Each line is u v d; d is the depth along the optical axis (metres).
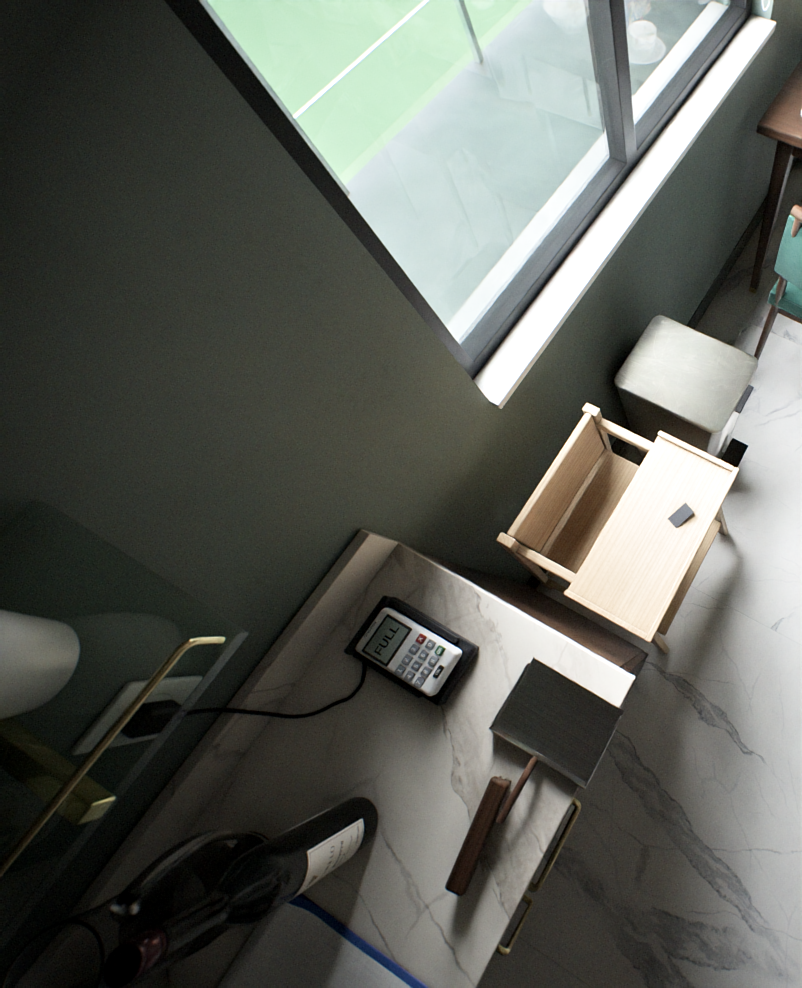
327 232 0.495
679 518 0.990
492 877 0.662
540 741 0.714
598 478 1.241
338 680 0.742
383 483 0.742
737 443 1.681
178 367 0.431
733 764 1.515
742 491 1.811
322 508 0.655
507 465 1.082
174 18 0.335
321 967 0.624
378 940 0.638
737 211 1.828
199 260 0.409
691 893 1.406
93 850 0.576
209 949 0.634
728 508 1.789
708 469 1.031
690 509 0.992
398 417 0.706
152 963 0.404
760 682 1.594
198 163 0.381
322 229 0.489
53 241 0.331
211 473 0.499
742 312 2.077
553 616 1.083
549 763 0.693
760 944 1.369
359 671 0.746
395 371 0.661
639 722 1.553
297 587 0.679
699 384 1.303
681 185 1.247
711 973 1.347
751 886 1.413
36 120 0.303
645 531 0.986
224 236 0.418
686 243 1.480
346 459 0.654
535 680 0.742
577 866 1.426
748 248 2.192
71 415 0.381
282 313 0.491
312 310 0.518
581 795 1.485
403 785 0.697
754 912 1.393
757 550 1.738
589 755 0.709
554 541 1.187
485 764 0.706
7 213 0.309
